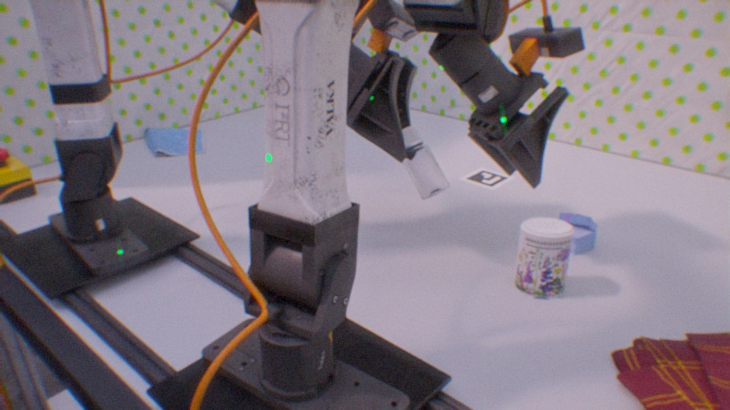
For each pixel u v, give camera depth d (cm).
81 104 67.1
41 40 63.7
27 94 104.7
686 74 96.1
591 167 103.2
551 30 65.2
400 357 54.1
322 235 43.1
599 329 61.5
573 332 61.1
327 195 43.7
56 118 67.1
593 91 107.7
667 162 102.9
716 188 93.8
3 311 73.4
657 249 76.5
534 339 60.2
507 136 65.1
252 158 111.1
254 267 46.7
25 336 68.6
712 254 75.0
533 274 65.5
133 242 73.7
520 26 113.2
